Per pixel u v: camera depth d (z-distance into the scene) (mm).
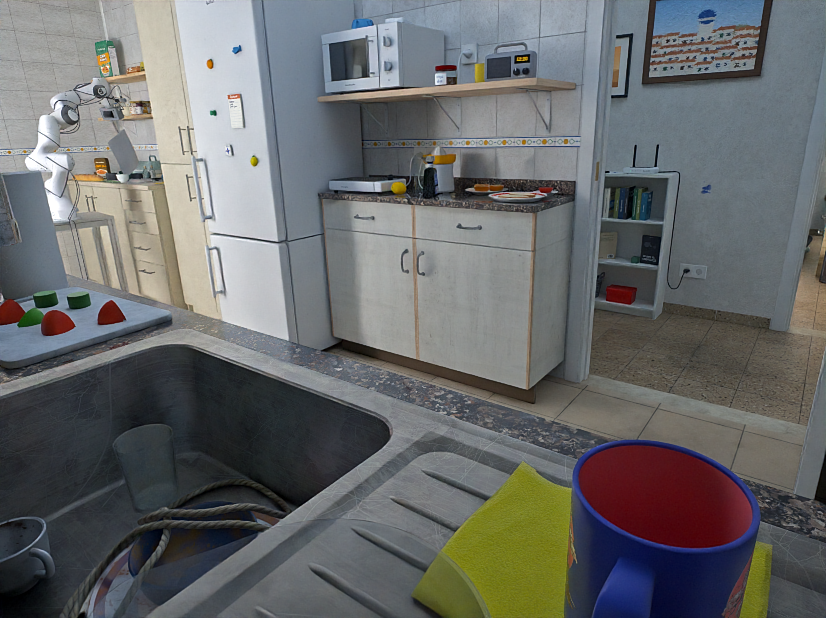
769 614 327
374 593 354
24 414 651
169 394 789
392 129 2887
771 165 3013
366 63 2428
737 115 3045
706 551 243
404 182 2726
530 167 2478
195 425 802
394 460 486
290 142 2607
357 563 379
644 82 3265
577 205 2385
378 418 565
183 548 596
